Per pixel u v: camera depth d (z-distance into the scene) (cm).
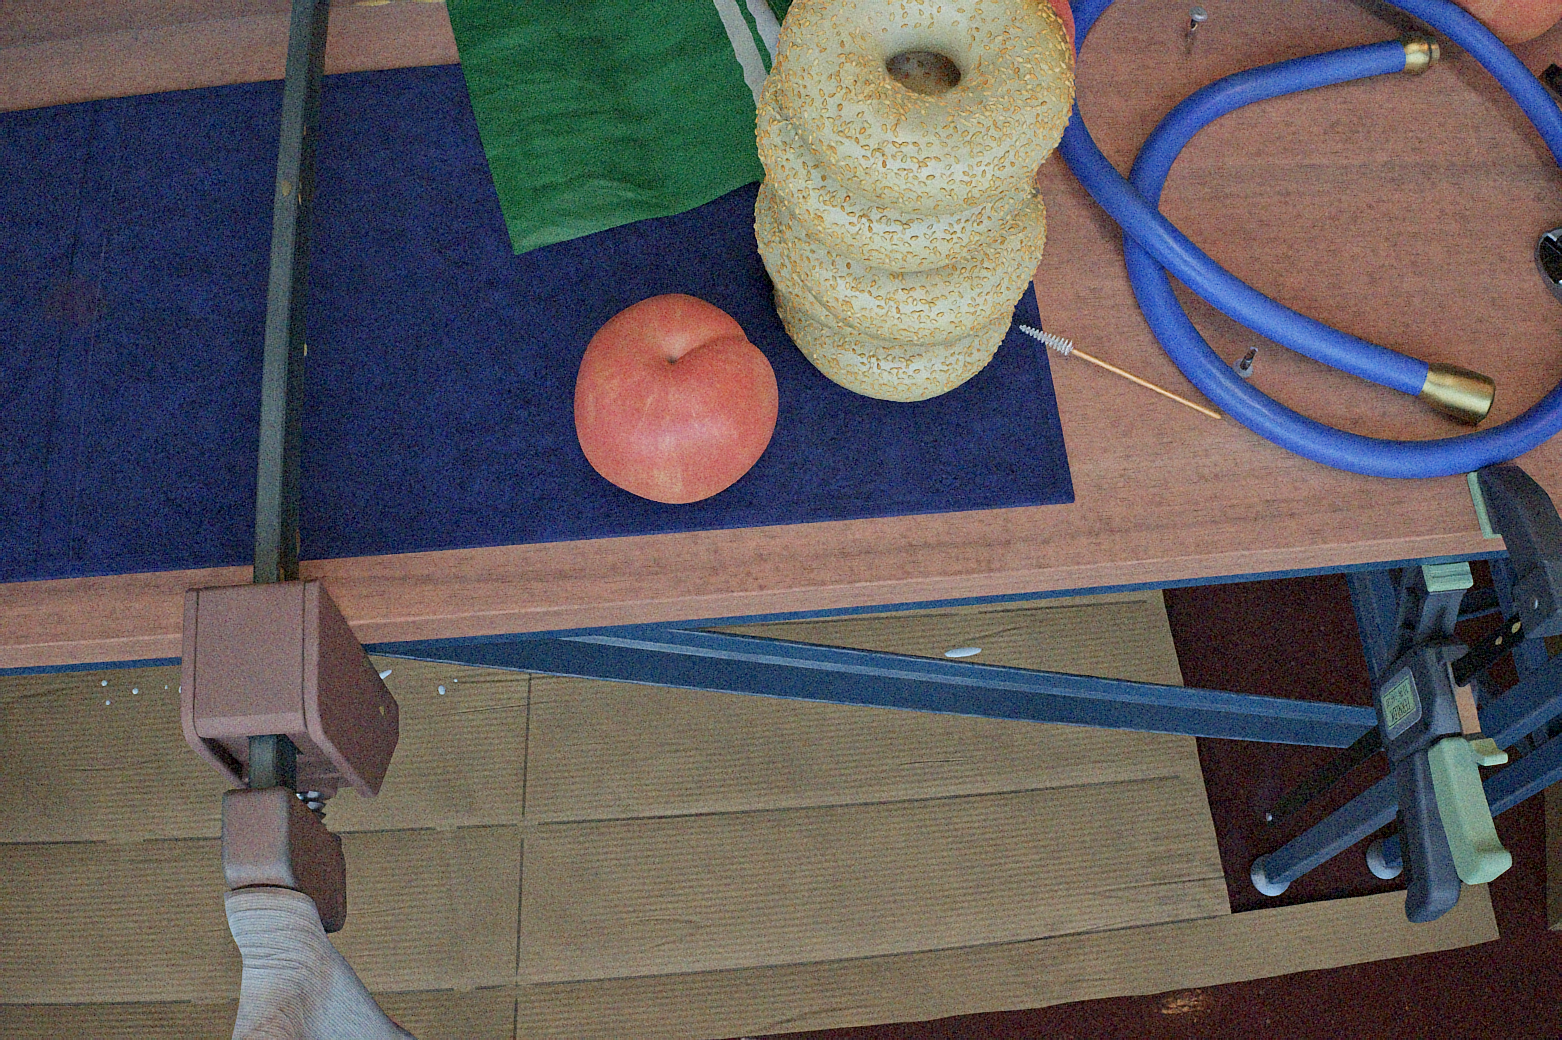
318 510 66.1
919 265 57.4
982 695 94.0
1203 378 69.9
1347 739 112.8
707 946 163.4
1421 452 68.6
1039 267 73.5
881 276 59.3
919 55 58.2
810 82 53.4
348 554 65.5
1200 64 79.3
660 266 71.9
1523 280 75.1
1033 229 60.7
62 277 70.2
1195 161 76.7
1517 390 72.4
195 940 159.8
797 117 54.2
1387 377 70.3
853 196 56.2
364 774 64.9
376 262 71.3
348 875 163.7
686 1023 159.4
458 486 66.9
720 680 83.8
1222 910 167.0
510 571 66.0
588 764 170.3
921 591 68.0
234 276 70.6
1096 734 174.8
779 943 164.0
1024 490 68.2
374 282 70.8
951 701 92.4
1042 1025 162.3
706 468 62.1
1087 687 98.0
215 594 59.0
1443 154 78.0
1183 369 70.6
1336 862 170.9
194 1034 155.3
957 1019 162.2
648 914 164.4
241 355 69.0
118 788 166.2
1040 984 162.9
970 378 70.3
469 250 71.8
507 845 166.2
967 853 168.9
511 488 67.0
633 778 170.1
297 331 68.7
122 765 167.3
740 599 66.6
